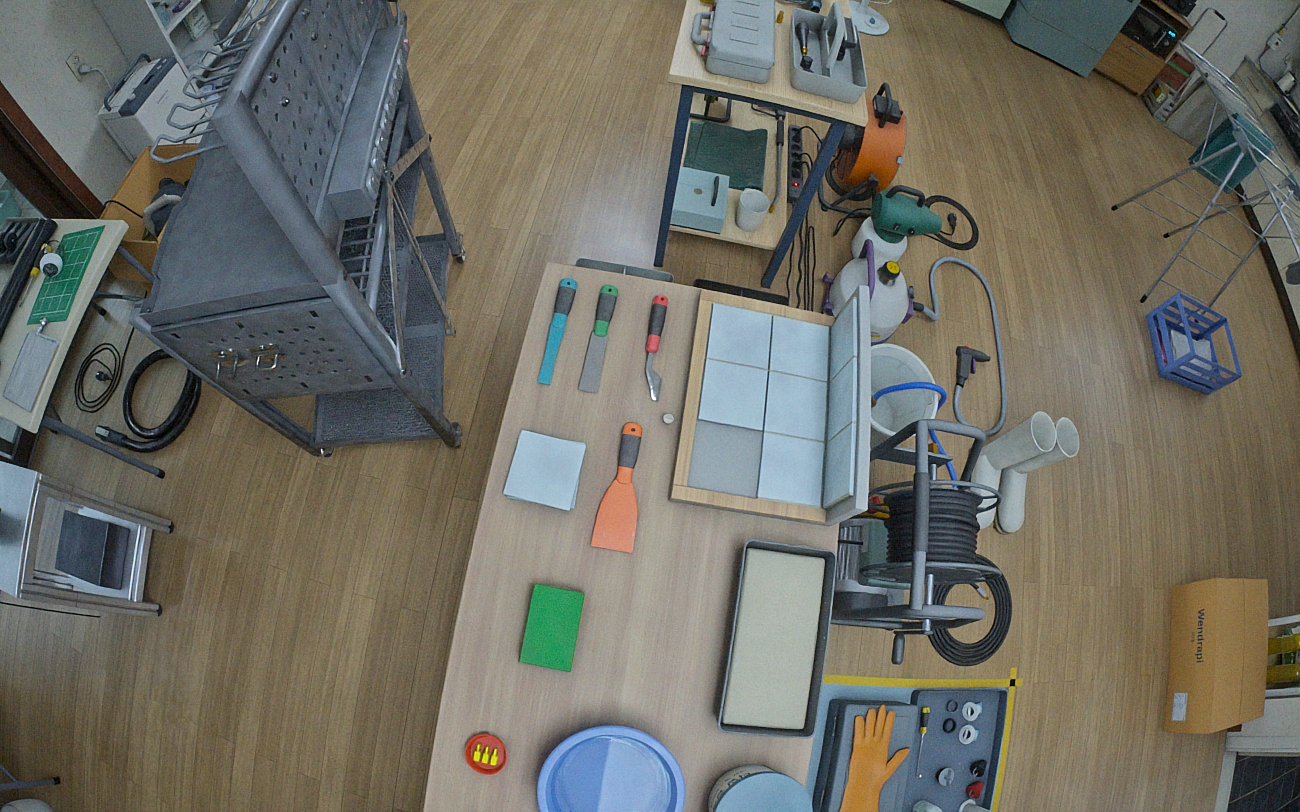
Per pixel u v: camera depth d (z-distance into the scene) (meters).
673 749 0.706
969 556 0.989
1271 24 1.818
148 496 1.417
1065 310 1.940
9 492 0.804
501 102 2.080
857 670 1.420
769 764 0.703
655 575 0.794
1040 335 1.878
